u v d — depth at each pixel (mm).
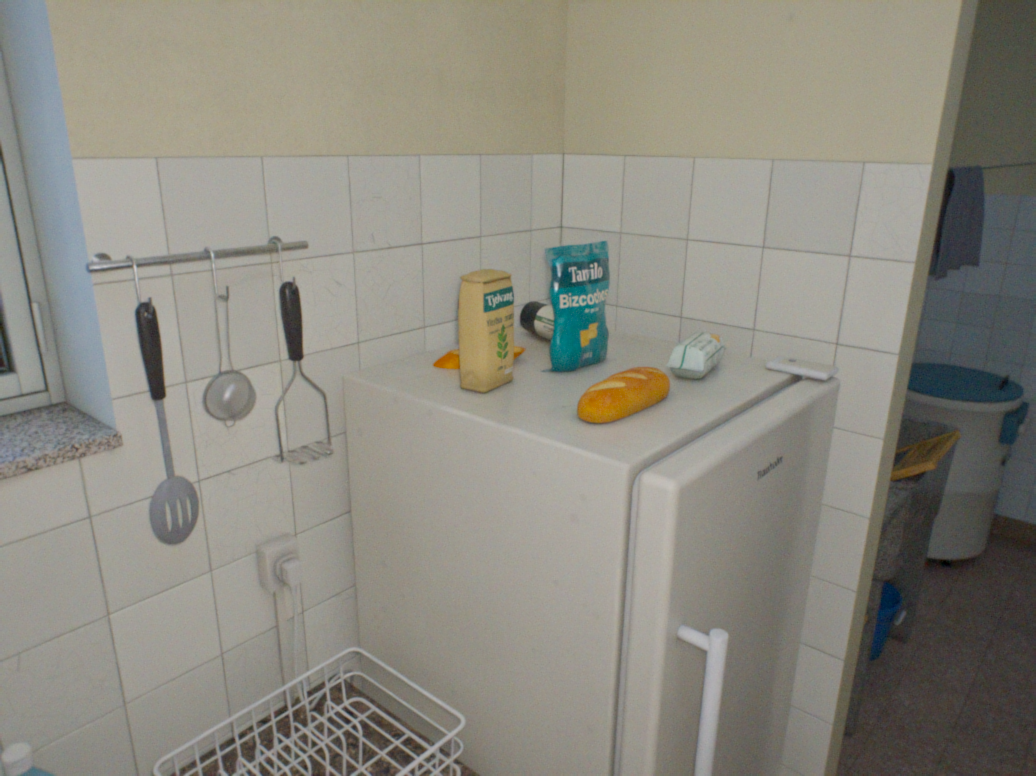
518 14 1395
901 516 2204
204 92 992
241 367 1120
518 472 1003
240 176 1054
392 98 1221
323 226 1175
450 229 1382
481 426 1028
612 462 898
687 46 1356
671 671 954
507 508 1033
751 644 1178
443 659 1213
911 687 2675
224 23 992
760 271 1368
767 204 1331
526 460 988
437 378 1194
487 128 1397
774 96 1279
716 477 930
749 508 1041
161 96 952
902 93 1156
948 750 2399
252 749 1214
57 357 1074
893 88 1163
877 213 1219
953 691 2658
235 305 1091
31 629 972
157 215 980
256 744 1156
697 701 1049
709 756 956
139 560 1063
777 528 1153
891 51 1153
